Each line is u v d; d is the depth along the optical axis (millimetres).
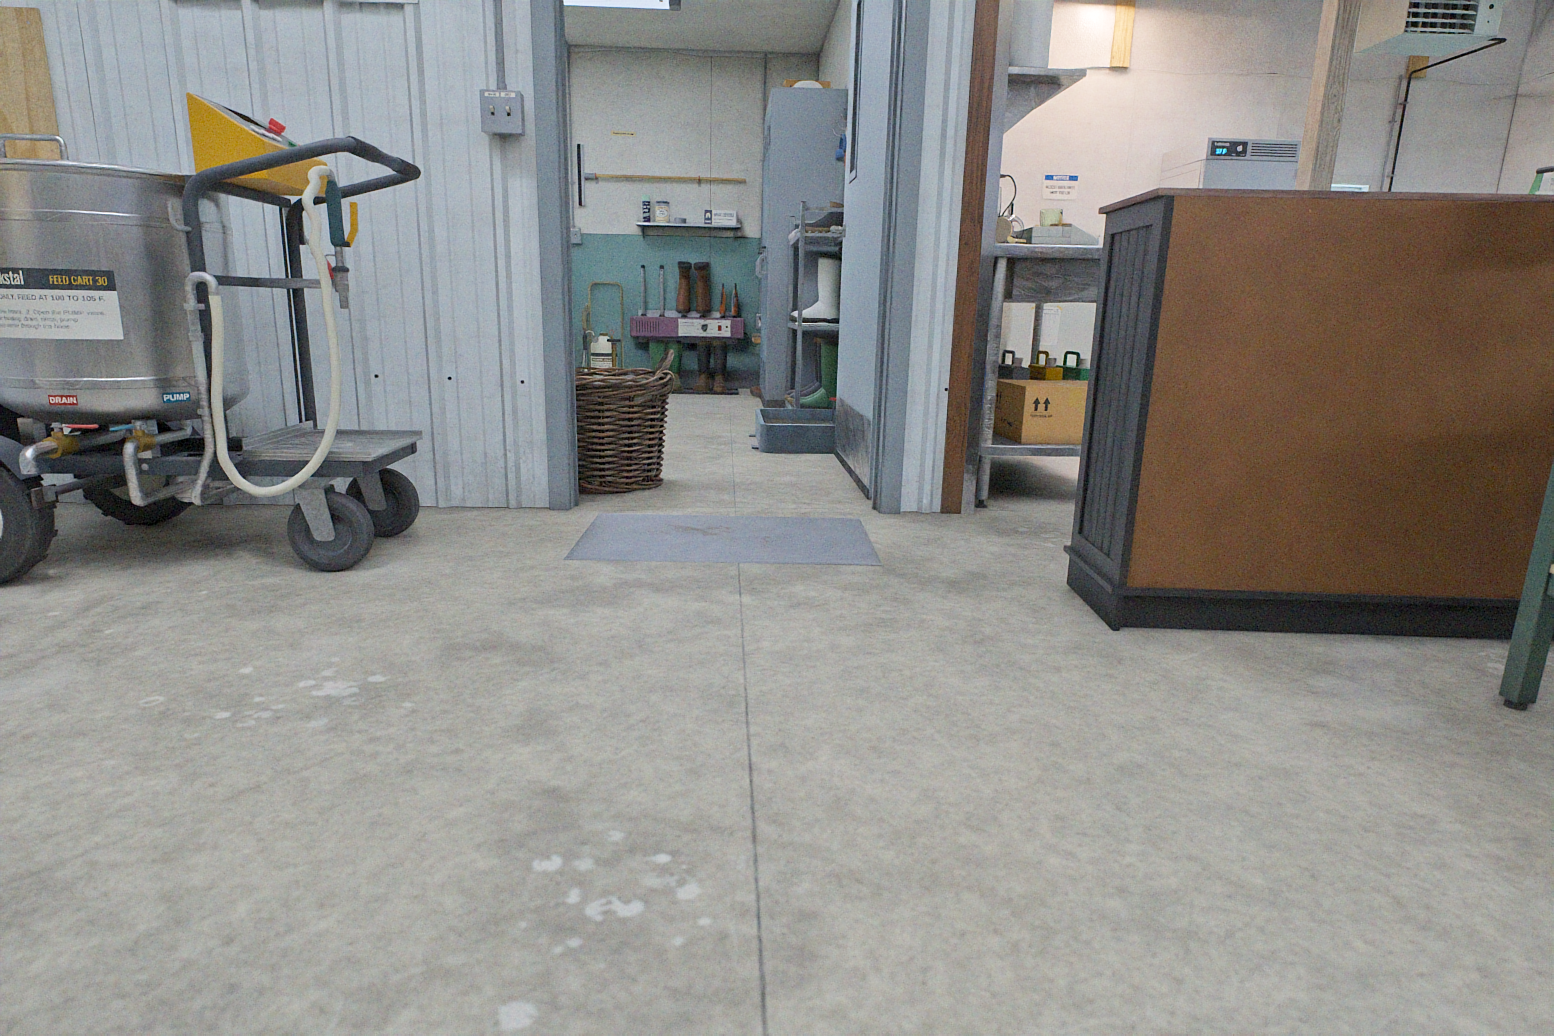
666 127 7010
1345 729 1473
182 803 1183
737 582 2192
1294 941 967
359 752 1327
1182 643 1846
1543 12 7010
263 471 2133
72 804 1175
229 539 2480
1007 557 2471
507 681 1588
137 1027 820
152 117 2612
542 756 1327
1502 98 7246
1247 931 981
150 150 2634
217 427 2020
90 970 887
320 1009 845
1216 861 1107
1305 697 1595
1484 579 1865
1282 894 1046
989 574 2306
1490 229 1704
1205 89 7126
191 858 1068
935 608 2031
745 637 1826
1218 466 1828
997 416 3308
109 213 1955
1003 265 2901
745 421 5331
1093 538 2071
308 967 898
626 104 6957
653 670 1650
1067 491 3419
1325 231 1715
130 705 1463
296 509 2155
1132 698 1575
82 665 1616
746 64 6928
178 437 2176
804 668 1675
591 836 1130
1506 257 1714
